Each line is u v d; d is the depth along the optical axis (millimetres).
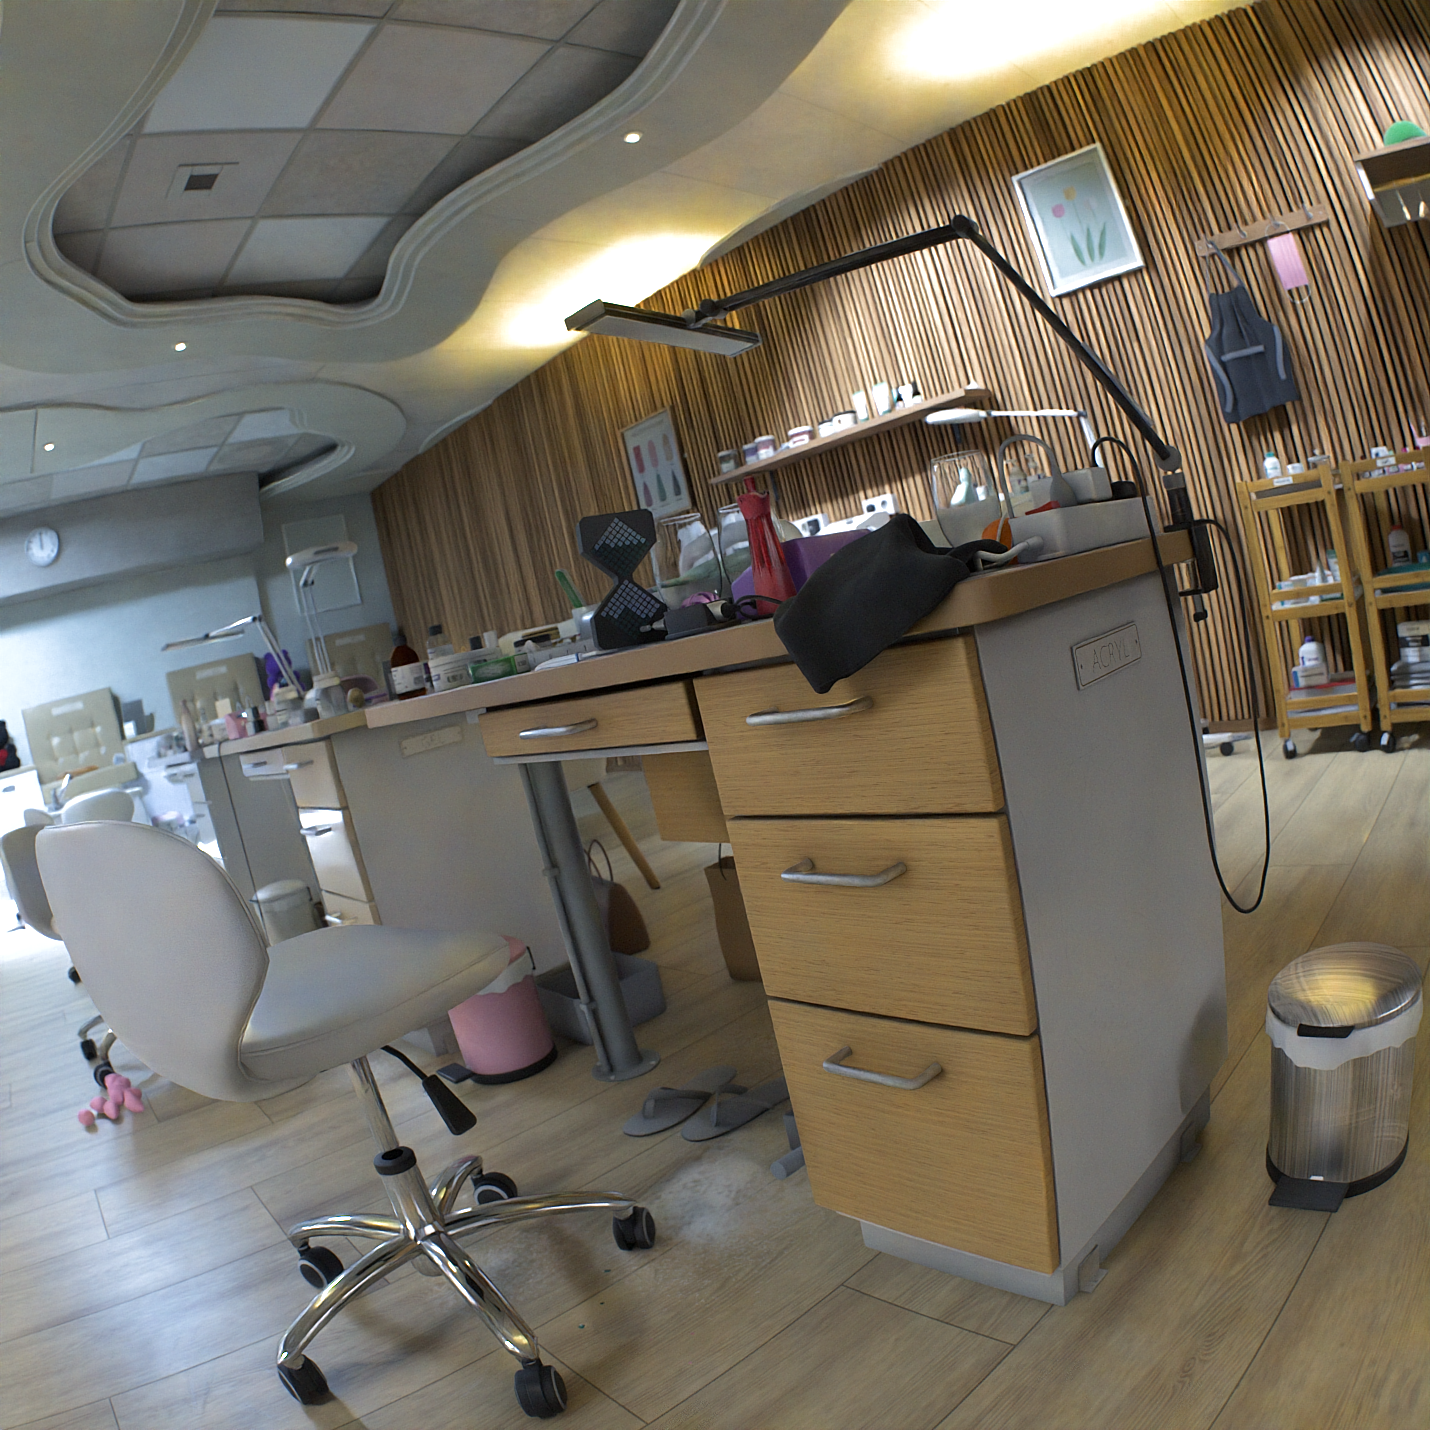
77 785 5459
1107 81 2775
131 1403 834
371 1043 874
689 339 1319
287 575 7328
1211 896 1043
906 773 810
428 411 5984
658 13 2443
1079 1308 834
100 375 3559
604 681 1047
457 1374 927
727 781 982
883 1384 806
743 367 4471
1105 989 855
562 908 1722
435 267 3694
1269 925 1600
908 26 2495
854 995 914
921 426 3841
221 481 6413
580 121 2838
